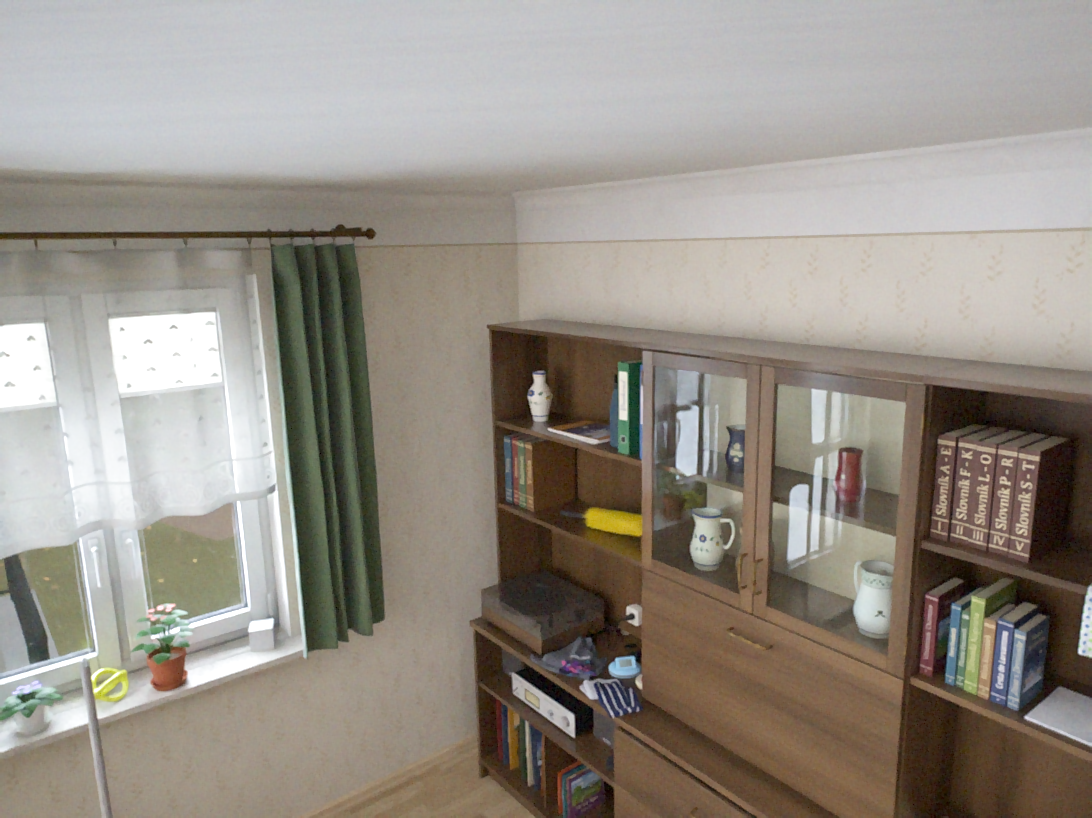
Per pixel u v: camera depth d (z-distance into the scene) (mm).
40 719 2537
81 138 1523
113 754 2766
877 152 2077
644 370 2523
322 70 974
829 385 2008
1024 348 1938
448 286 3308
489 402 3527
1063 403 1879
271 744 3126
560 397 3387
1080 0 760
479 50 889
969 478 1837
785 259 2427
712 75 1053
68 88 1059
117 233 2371
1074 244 1825
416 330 3246
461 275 3339
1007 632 1819
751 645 2337
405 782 3532
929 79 1121
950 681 1940
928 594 1949
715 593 2422
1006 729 2099
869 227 2202
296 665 3141
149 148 1686
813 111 1376
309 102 1185
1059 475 1796
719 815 2350
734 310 2607
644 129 1544
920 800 2126
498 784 3505
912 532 1892
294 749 3191
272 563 3140
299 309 2701
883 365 1977
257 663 2910
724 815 2333
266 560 3123
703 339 2574
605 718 2961
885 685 2008
